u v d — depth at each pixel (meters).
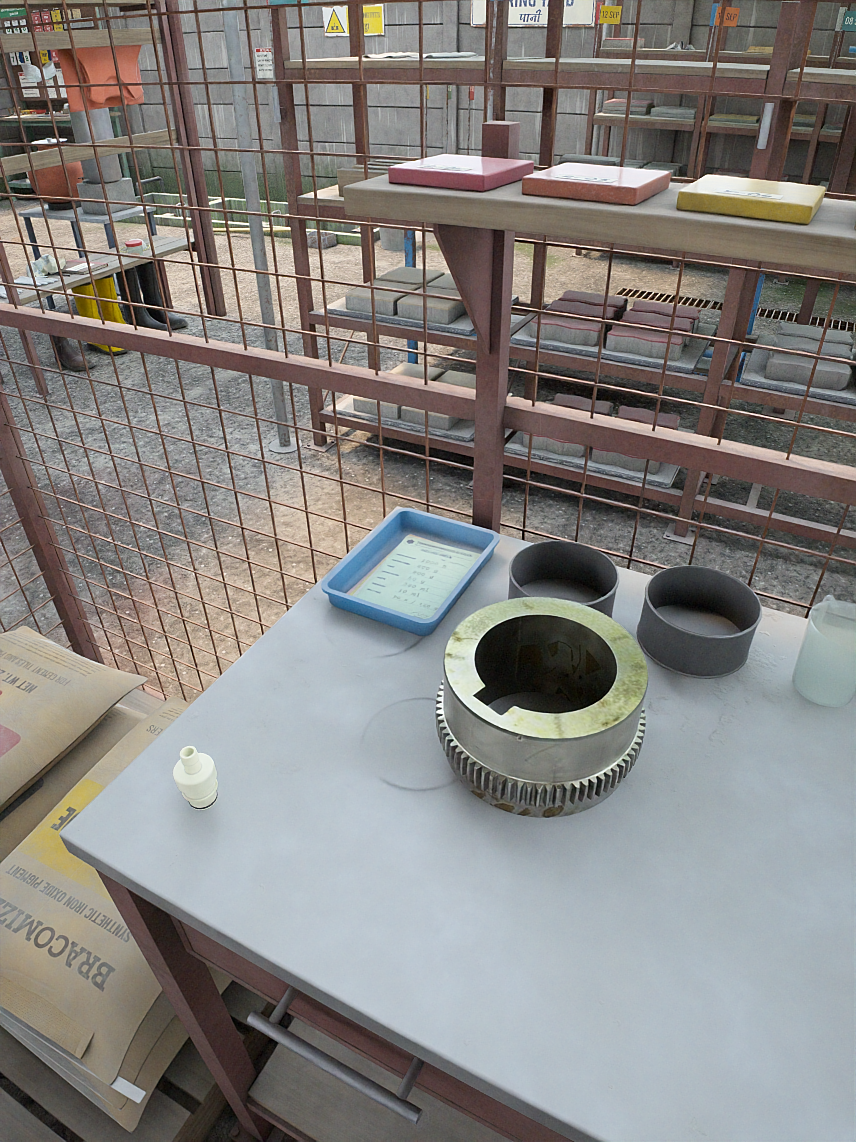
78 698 1.322
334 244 5.844
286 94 2.274
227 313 4.483
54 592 1.742
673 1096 0.462
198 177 3.956
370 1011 0.509
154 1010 1.009
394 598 0.864
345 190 0.654
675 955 0.538
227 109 6.862
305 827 0.630
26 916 0.976
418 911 0.569
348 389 1.009
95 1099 1.039
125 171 7.604
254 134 6.882
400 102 6.102
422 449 3.020
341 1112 0.987
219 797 0.655
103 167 4.000
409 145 6.280
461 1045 0.490
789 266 1.900
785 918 0.558
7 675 1.350
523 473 2.855
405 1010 0.509
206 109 6.962
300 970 0.532
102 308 4.009
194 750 0.617
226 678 0.775
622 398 3.418
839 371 2.037
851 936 0.545
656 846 0.612
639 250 2.055
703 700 0.744
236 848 0.614
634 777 0.669
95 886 1.014
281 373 1.049
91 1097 1.041
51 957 0.935
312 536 2.519
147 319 4.166
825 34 4.578
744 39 4.799
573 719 0.589
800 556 2.407
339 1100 0.999
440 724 0.658
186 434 3.154
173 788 0.662
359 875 0.594
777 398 2.099
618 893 0.579
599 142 5.589
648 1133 0.446
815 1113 0.451
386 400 0.990
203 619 2.174
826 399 2.055
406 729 0.718
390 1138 0.962
